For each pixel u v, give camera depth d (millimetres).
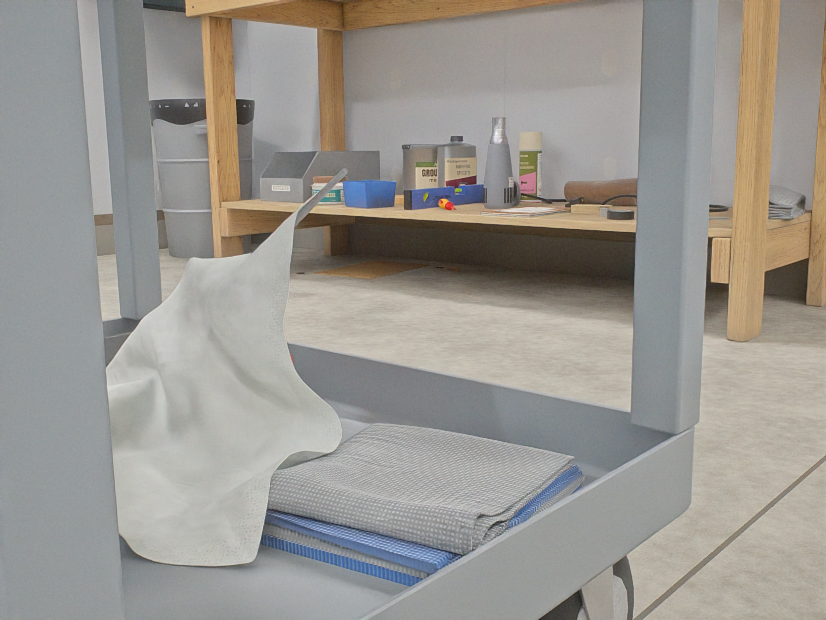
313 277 2681
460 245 2920
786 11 2174
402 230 3077
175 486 631
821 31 2129
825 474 1062
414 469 588
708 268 2380
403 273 2738
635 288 577
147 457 685
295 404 652
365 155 2864
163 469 668
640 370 583
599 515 502
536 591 459
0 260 233
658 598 780
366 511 507
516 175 2756
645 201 563
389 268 2822
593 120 2557
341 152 2783
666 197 554
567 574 482
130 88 940
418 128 2985
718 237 1762
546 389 1441
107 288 2527
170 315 731
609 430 641
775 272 2266
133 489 617
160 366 718
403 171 2792
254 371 647
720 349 1697
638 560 851
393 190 2447
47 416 247
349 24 3021
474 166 2660
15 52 230
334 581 497
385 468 591
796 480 1043
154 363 730
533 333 1860
